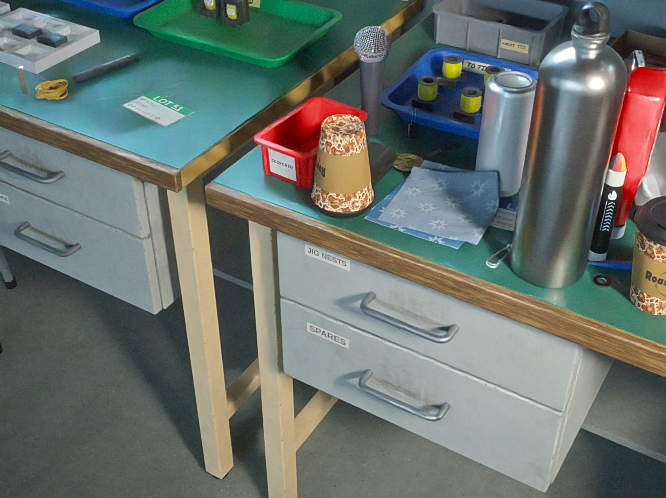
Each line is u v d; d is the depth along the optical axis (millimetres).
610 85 858
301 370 1325
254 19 1609
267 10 1627
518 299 996
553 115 886
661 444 1541
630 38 1458
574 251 979
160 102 1361
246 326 2057
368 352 1219
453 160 1228
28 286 2173
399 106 1291
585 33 851
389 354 1198
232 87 1402
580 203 937
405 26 1779
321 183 1098
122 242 1399
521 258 1007
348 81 1419
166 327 2055
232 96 1378
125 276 1447
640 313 975
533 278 1007
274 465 1563
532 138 926
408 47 1520
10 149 1428
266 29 1574
